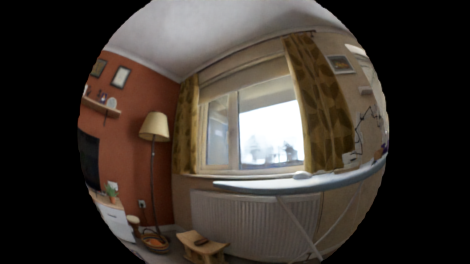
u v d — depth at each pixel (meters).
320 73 0.776
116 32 0.406
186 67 1.769
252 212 0.872
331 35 0.780
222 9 0.863
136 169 1.243
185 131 1.515
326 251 0.397
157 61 1.514
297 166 0.991
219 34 1.236
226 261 0.767
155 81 1.627
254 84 1.300
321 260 0.187
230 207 0.980
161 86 1.722
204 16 0.940
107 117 0.956
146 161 1.393
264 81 1.243
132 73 1.266
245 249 0.786
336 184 0.292
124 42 0.846
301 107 0.842
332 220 0.570
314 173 0.752
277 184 0.495
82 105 0.425
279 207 0.774
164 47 1.290
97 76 0.655
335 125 0.689
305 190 0.349
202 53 1.531
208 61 1.687
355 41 0.475
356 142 0.392
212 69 1.679
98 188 0.541
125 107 1.204
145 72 1.464
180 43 1.293
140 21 0.644
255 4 0.775
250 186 0.500
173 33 1.100
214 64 1.678
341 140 0.627
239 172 1.277
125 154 1.149
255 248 0.750
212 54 1.567
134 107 1.326
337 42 0.741
